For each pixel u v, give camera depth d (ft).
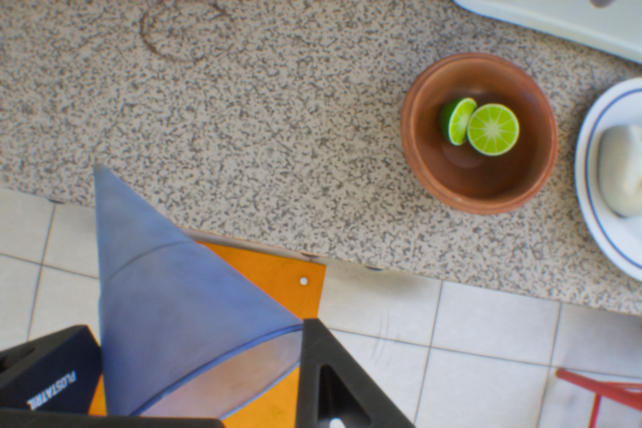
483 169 1.436
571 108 1.506
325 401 0.426
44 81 1.439
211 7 1.486
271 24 1.488
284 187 1.438
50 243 4.269
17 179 1.405
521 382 4.330
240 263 4.287
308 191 1.440
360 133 1.465
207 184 1.429
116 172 1.421
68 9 1.467
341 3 1.506
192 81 1.459
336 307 4.329
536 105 1.340
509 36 1.522
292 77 1.474
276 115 1.459
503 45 1.517
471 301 4.386
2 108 1.425
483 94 1.427
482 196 1.360
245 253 4.298
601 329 4.413
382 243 1.435
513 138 1.359
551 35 1.530
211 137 1.444
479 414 4.284
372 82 1.483
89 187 1.413
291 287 4.286
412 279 4.383
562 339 4.387
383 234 1.437
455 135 1.387
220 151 1.441
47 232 4.277
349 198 1.444
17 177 1.405
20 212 4.283
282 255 4.354
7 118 1.422
